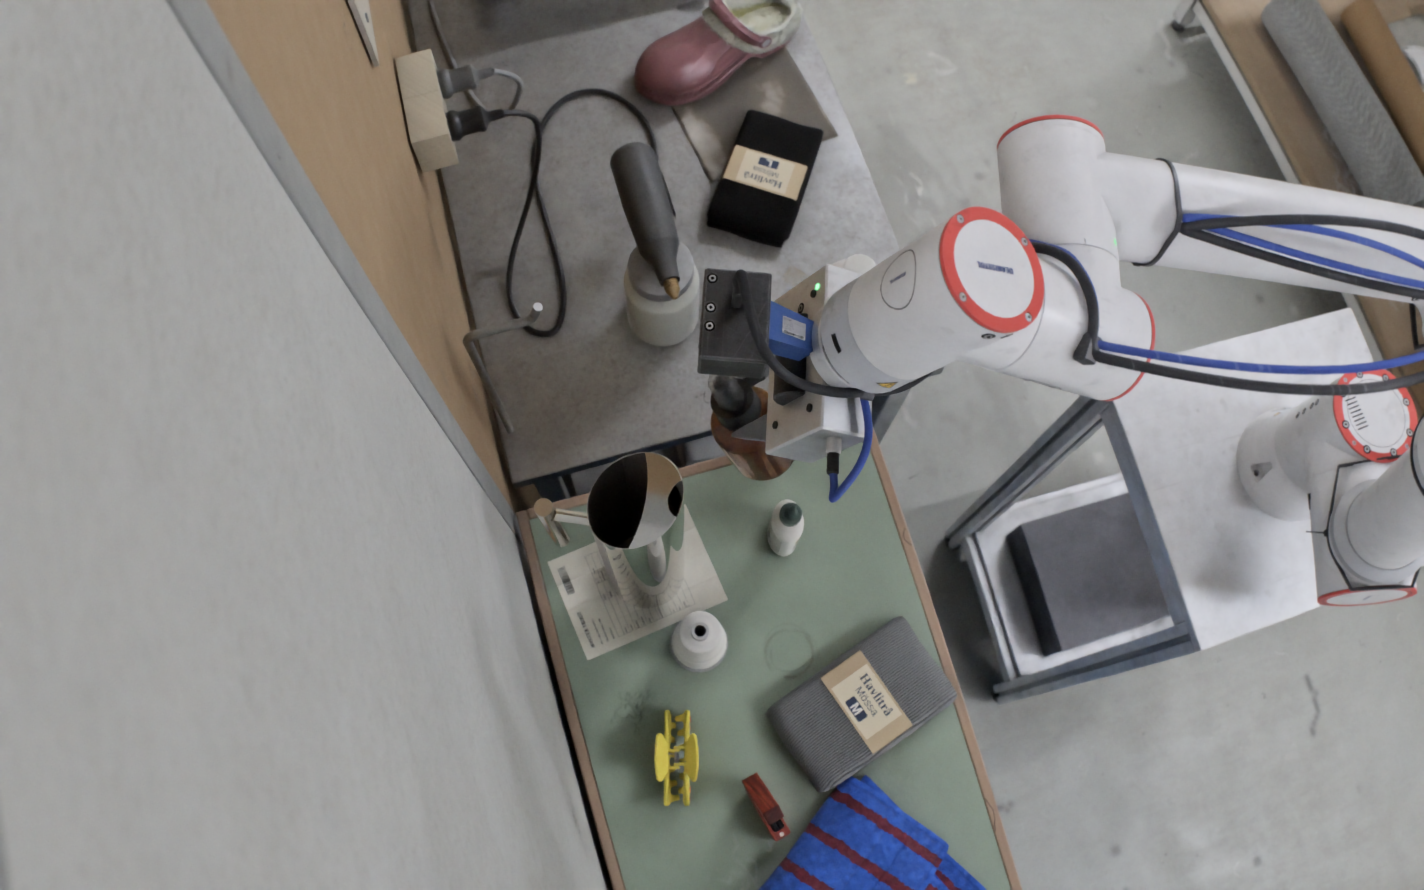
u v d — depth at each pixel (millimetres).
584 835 1105
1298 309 2364
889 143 2475
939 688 1193
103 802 203
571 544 1267
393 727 467
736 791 1184
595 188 1467
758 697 1216
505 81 1521
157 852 219
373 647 474
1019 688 1941
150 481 276
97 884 190
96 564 232
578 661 1226
